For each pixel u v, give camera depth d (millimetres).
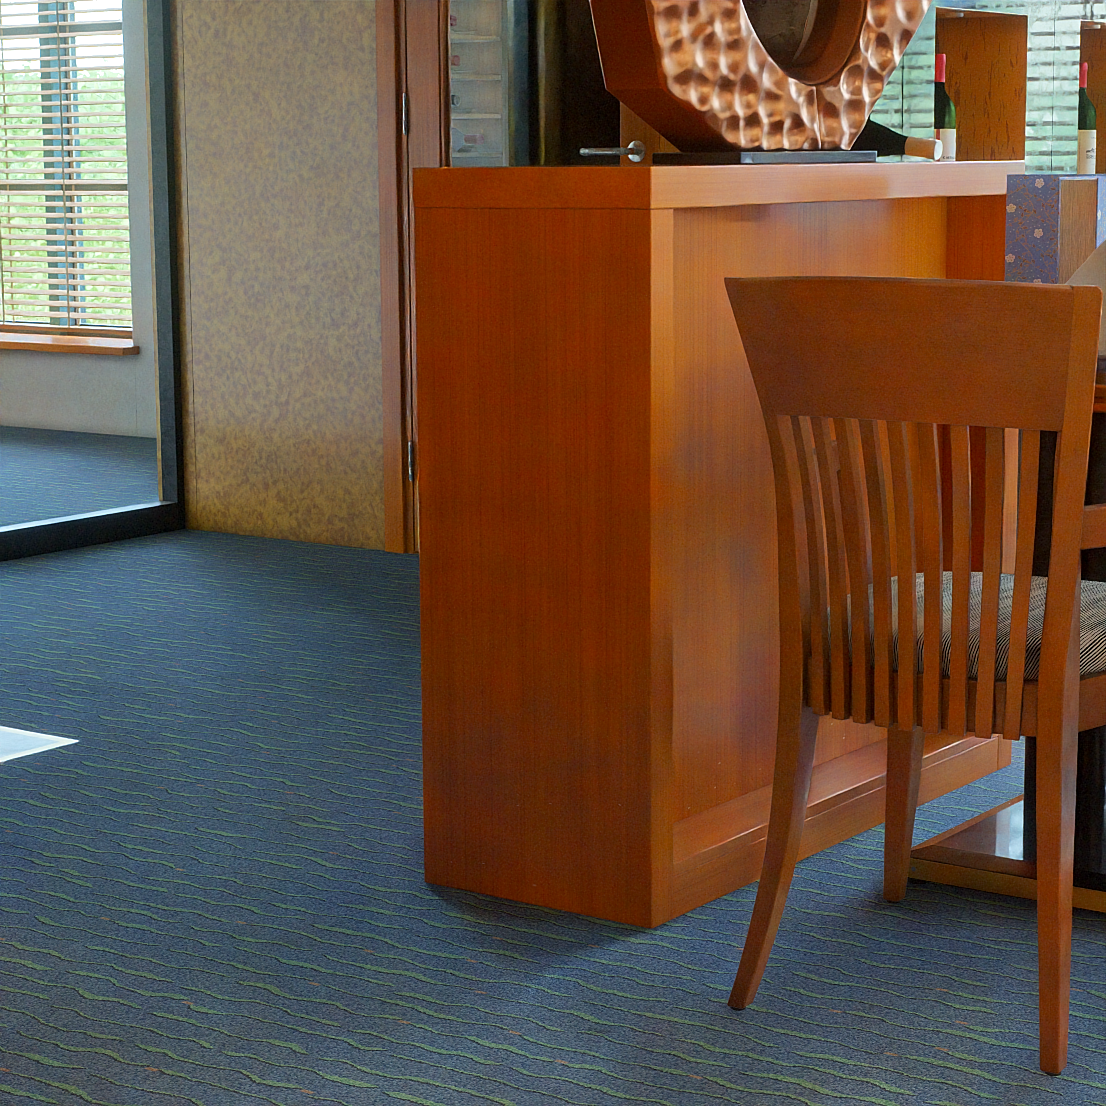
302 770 4337
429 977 3243
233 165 6862
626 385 3342
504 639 3518
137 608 5900
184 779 4281
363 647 5413
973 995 3158
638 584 3373
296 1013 3111
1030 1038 3003
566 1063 2933
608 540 3392
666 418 3356
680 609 3639
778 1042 2997
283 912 3526
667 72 3551
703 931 3425
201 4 6853
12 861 3792
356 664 5233
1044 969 2903
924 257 4162
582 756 3466
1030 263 3853
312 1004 3144
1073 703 2911
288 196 6762
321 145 6671
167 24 6920
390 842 3880
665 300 3329
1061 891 2903
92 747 4518
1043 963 2905
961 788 4180
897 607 3109
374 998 3164
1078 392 2798
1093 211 3423
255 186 6826
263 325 6875
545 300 3401
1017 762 4354
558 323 3393
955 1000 3140
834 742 4051
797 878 3671
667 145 6022
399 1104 2811
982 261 4187
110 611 5864
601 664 3426
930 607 2925
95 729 4659
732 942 3376
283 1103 2816
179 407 7086
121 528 6941
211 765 4378
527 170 3389
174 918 3502
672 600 3406
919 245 4144
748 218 3700
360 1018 3091
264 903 3569
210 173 6915
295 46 6679
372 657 5305
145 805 4112
